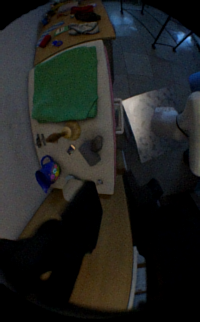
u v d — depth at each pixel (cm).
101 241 26.4
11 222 21.3
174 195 133.5
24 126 35.5
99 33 16.8
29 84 29.5
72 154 40.0
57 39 19.0
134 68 77.2
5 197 22.5
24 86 28.6
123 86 92.2
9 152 27.4
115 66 81.7
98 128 33.4
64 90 28.1
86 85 26.9
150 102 39.3
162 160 117.6
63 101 29.8
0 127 21.1
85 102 29.1
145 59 65.5
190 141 16.1
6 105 21.6
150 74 74.9
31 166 41.8
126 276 11.1
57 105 30.7
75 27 12.1
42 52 23.1
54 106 30.8
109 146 35.3
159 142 46.6
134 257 17.6
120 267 15.1
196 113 10.3
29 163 40.4
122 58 73.7
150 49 53.0
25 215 31.6
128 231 28.6
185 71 46.8
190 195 111.5
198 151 12.9
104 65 23.1
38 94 28.6
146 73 76.0
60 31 14.7
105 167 39.2
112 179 40.9
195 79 36.5
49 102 29.5
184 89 64.1
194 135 13.4
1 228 14.2
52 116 31.0
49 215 38.0
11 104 24.3
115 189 54.3
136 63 72.7
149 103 39.7
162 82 74.3
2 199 20.5
